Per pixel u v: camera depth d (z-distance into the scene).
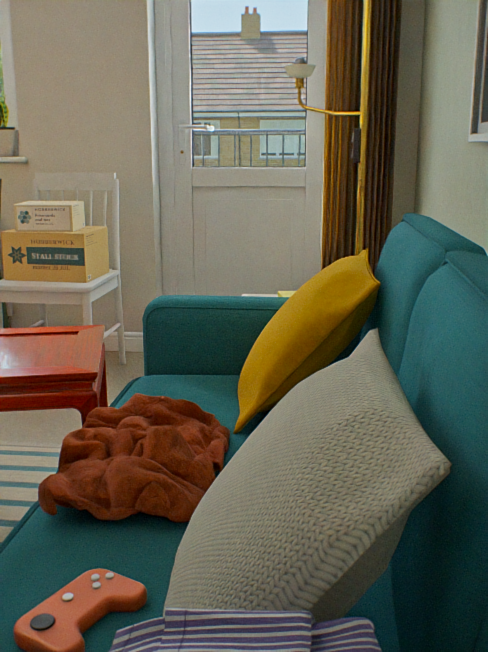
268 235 3.471
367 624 0.520
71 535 1.026
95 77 3.228
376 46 2.986
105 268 3.051
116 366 3.279
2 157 3.332
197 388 1.625
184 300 1.801
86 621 0.816
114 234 3.135
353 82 3.005
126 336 3.506
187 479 1.119
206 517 0.759
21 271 2.893
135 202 3.349
